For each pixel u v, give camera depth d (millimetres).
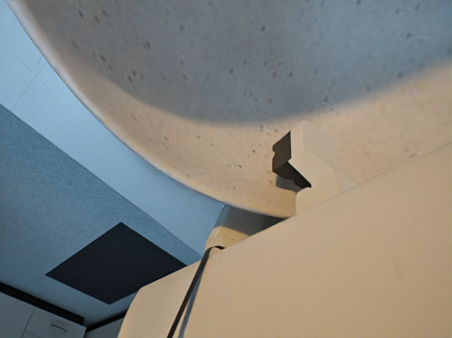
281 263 64
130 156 192
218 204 220
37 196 1455
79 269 1902
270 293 63
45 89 162
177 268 1849
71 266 1880
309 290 54
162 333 106
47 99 166
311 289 54
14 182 1394
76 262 1844
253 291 69
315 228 59
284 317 57
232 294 76
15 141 1229
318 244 57
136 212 1509
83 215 1542
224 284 81
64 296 2200
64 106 169
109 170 201
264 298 64
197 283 97
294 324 54
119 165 197
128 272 1904
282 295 60
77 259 1820
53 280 2037
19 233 1673
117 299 2182
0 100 168
